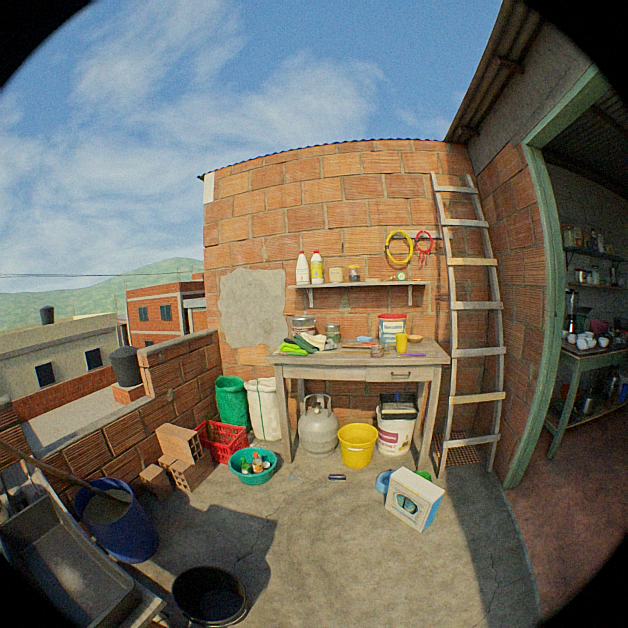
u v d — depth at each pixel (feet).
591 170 2.508
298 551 2.859
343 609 1.617
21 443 1.394
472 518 2.789
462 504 3.237
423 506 2.914
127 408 4.052
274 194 6.292
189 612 1.096
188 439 4.300
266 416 6.167
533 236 2.923
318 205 6.055
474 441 3.996
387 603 1.597
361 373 4.696
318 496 4.272
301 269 5.982
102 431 3.198
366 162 5.537
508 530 2.103
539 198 2.424
